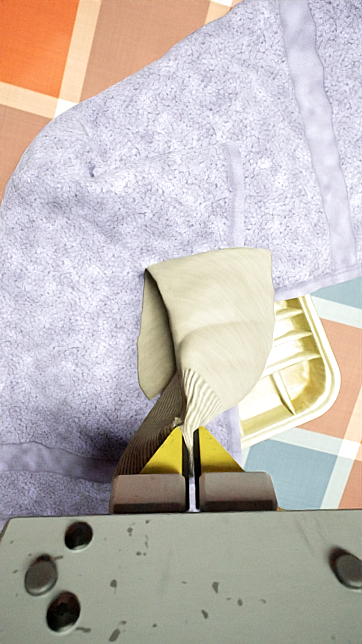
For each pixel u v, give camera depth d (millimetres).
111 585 78
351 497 278
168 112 214
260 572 79
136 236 221
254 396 264
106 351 234
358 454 273
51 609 73
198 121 215
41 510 264
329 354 244
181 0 230
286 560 81
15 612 74
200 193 211
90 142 207
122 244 224
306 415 250
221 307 186
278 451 271
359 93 233
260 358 199
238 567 80
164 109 214
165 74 214
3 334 237
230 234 223
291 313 247
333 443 272
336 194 237
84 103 218
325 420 269
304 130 232
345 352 263
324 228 234
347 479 276
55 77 234
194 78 214
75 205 203
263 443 270
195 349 161
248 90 219
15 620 73
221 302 188
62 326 228
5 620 73
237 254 212
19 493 261
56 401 241
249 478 107
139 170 201
